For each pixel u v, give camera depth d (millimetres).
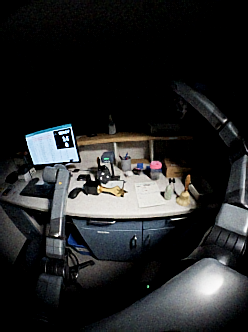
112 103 2128
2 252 564
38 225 869
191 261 152
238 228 156
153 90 1978
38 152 855
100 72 1838
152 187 717
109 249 824
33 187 744
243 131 1458
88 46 1316
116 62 1740
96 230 695
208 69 1610
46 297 121
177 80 422
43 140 806
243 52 654
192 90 399
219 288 60
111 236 719
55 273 238
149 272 882
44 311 71
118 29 937
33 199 650
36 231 839
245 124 1368
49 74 1509
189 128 2338
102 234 714
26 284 529
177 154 1096
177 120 2201
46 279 189
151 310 62
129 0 343
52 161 888
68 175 517
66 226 1446
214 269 88
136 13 581
